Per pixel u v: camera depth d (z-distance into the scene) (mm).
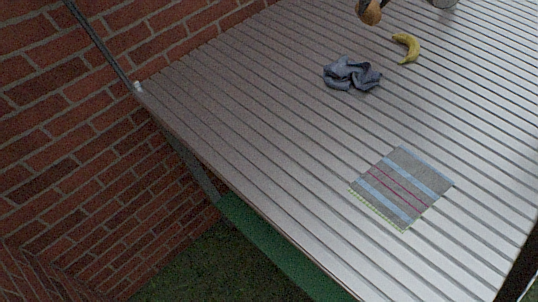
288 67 1190
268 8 1394
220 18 1335
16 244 1186
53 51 1000
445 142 1007
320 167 971
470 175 949
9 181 1081
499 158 976
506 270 815
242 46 1263
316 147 1007
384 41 1249
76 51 1040
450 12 1344
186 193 1654
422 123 1054
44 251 1268
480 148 995
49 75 1021
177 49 1274
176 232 1724
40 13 941
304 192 932
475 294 789
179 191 1617
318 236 868
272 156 995
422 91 1113
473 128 1034
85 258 1408
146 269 1688
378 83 1136
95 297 1438
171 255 1771
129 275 1626
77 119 1137
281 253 1543
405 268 836
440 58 1196
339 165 973
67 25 994
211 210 1833
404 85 1129
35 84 1008
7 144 1031
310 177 956
